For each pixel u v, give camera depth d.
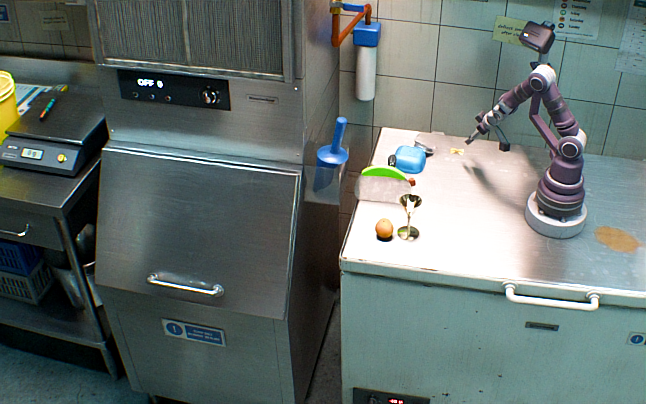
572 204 1.783
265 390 2.042
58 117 2.040
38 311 2.280
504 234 1.830
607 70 2.114
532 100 2.060
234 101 1.743
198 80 1.717
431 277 1.719
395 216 1.867
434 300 1.773
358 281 1.771
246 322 1.867
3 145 1.946
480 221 1.870
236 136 1.805
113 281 1.848
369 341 1.902
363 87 2.197
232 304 1.819
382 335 1.880
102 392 2.276
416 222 1.852
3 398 2.185
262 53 1.643
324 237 2.251
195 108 1.773
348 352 1.943
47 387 2.258
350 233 1.797
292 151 1.807
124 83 1.753
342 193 2.540
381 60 2.210
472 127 2.304
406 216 1.870
